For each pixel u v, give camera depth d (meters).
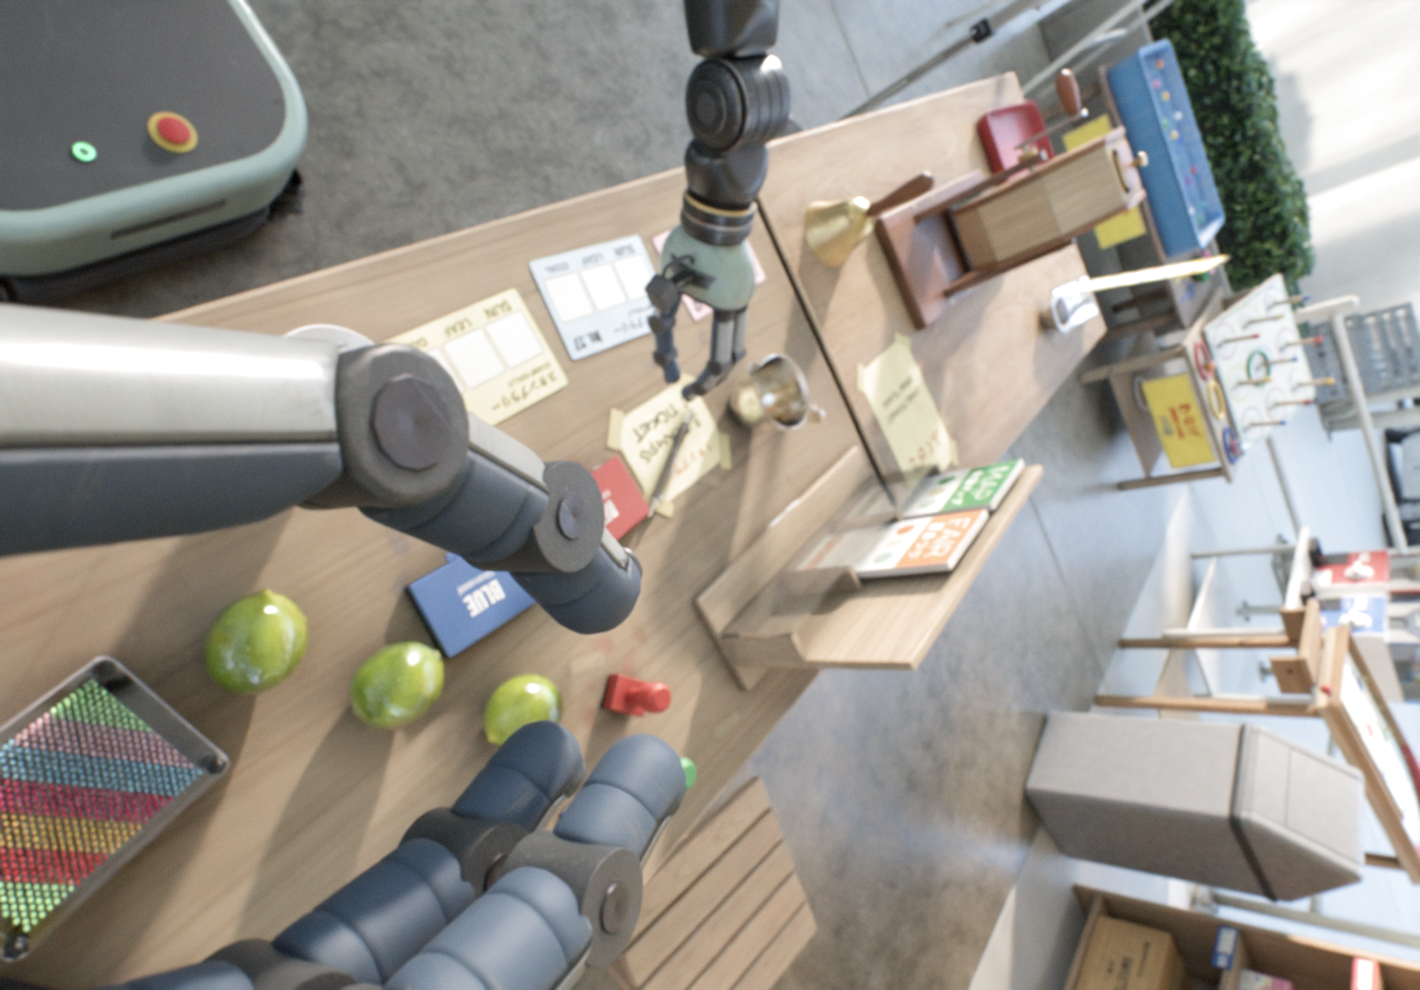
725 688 0.787
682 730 0.742
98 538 0.069
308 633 0.536
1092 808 2.325
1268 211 3.597
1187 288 3.233
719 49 0.495
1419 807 2.668
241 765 0.497
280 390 0.078
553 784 0.133
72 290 0.983
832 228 0.990
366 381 0.087
